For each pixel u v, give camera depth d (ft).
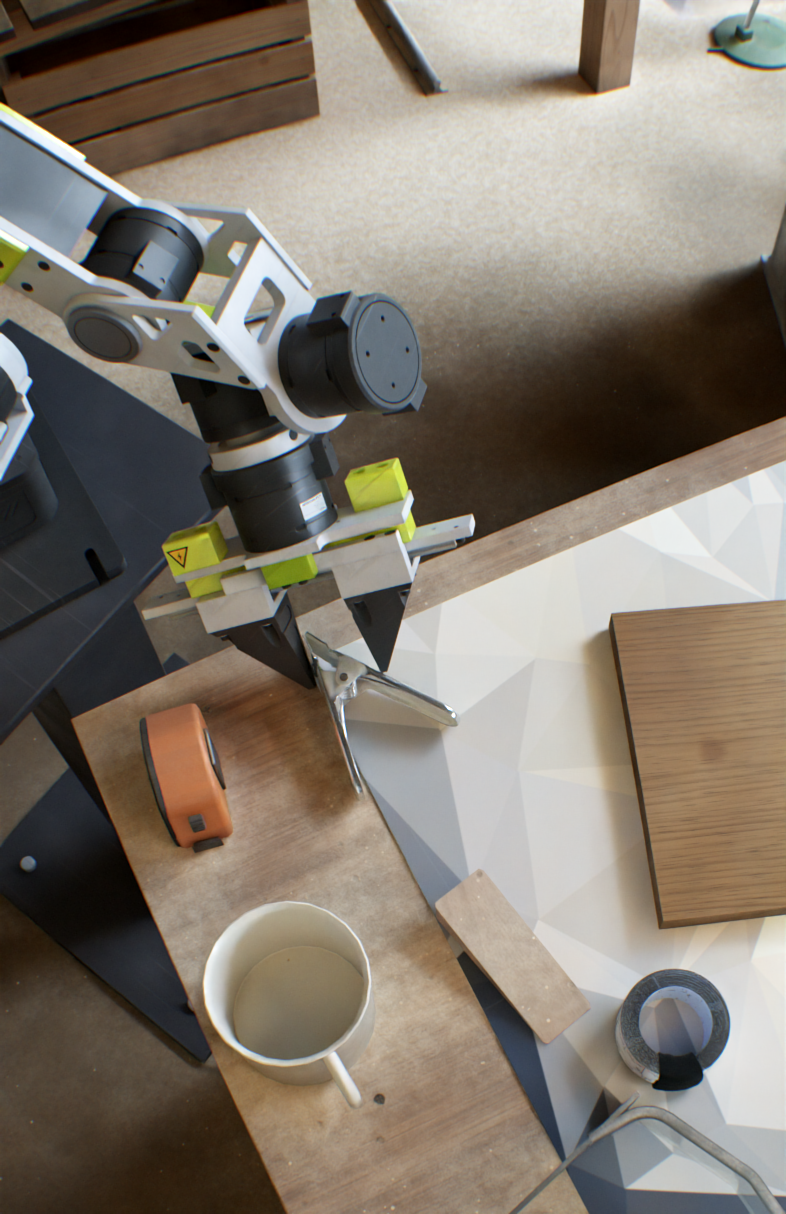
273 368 2.146
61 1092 5.034
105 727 2.697
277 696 2.720
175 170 6.744
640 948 2.532
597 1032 2.476
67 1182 4.912
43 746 5.539
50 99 6.069
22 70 6.818
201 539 2.420
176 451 3.084
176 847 2.607
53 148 1.964
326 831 2.619
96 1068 5.068
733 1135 2.407
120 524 3.013
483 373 6.210
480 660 2.741
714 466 2.919
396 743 2.677
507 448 6.054
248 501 2.361
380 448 6.055
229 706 2.712
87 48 6.928
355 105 6.920
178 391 2.245
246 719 2.702
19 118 1.931
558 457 6.038
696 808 2.565
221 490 2.377
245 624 2.530
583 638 2.759
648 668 2.669
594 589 2.800
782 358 6.262
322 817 2.629
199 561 2.445
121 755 2.675
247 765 2.667
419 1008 2.498
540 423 6.106
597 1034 2.475
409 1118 2.426
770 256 6.449
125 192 2.041
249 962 2.471
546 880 2.579
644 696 2.647
